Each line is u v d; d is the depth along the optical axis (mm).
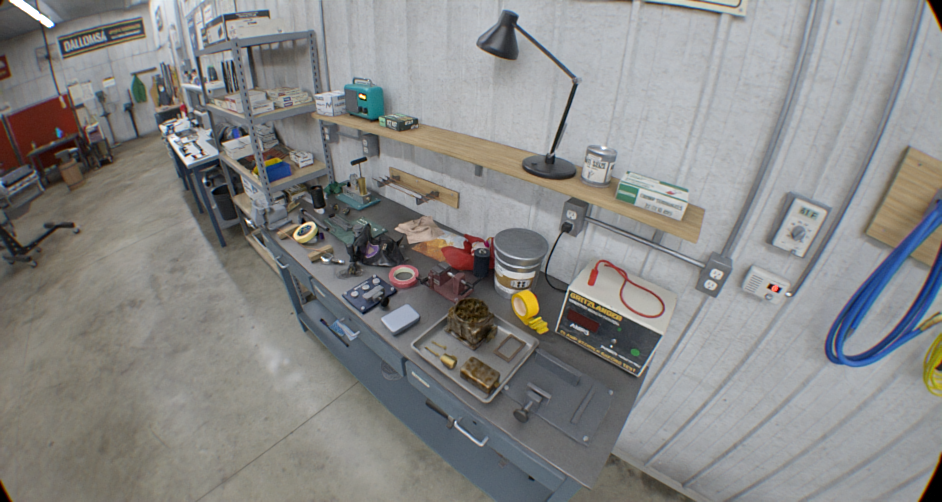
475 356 982
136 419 1432
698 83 723
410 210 1726
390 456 1511
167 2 4265
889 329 552
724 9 586
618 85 860
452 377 886
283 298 2419
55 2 3182
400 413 1542
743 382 936
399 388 1661
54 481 961
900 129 422
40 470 968
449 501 1339
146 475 1190
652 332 813
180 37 3893
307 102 1905
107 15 5353
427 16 1173
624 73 824
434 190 1546
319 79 1849
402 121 1293
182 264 2695
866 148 496
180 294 2363
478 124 1255
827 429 746
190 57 4059
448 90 1264
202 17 3005
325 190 1885
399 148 1627
